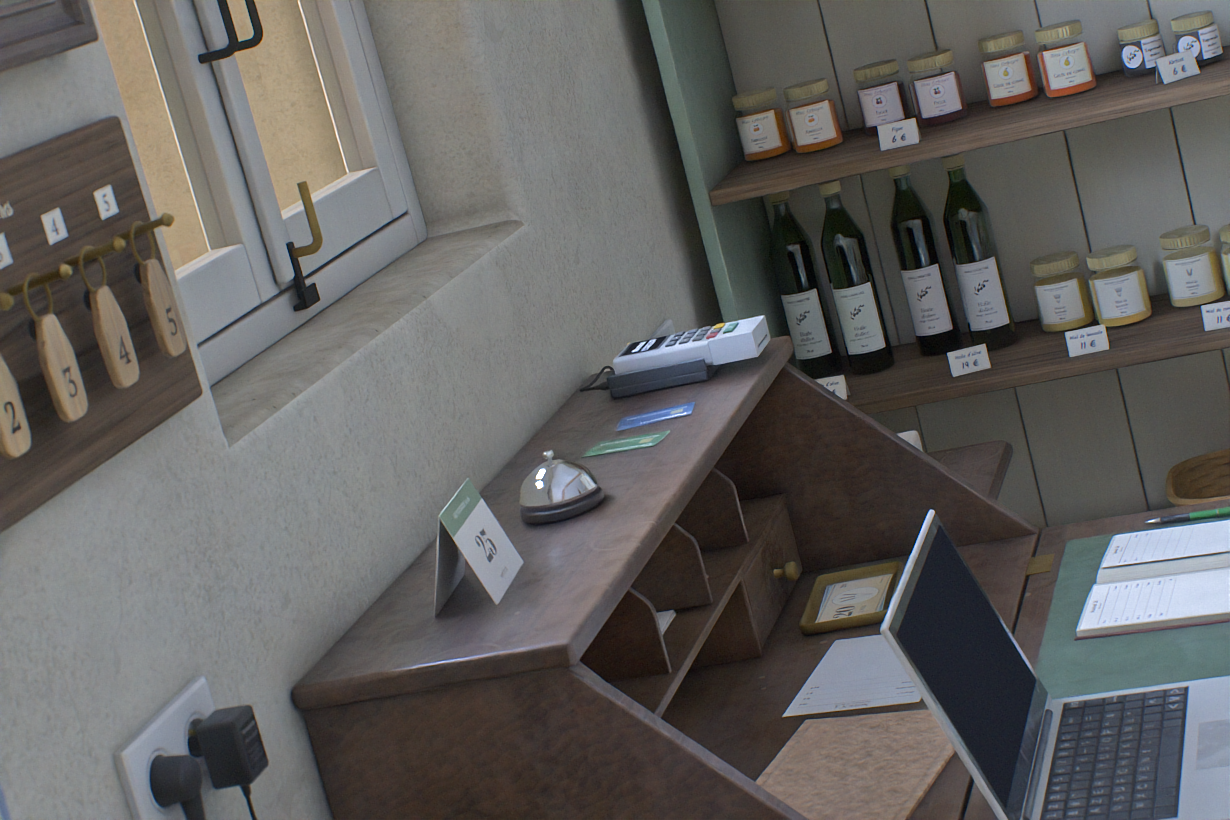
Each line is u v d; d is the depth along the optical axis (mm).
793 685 2741
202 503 2118
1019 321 3880
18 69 1966
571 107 3297
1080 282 3725
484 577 2285
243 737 1995
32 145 1964
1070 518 3944
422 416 2613
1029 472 3940
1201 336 3512
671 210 3662
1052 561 2918
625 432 2799
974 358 3646
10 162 1893
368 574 2411
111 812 1893
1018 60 3649
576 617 2183
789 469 3088
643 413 2862
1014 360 3650
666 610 2759
